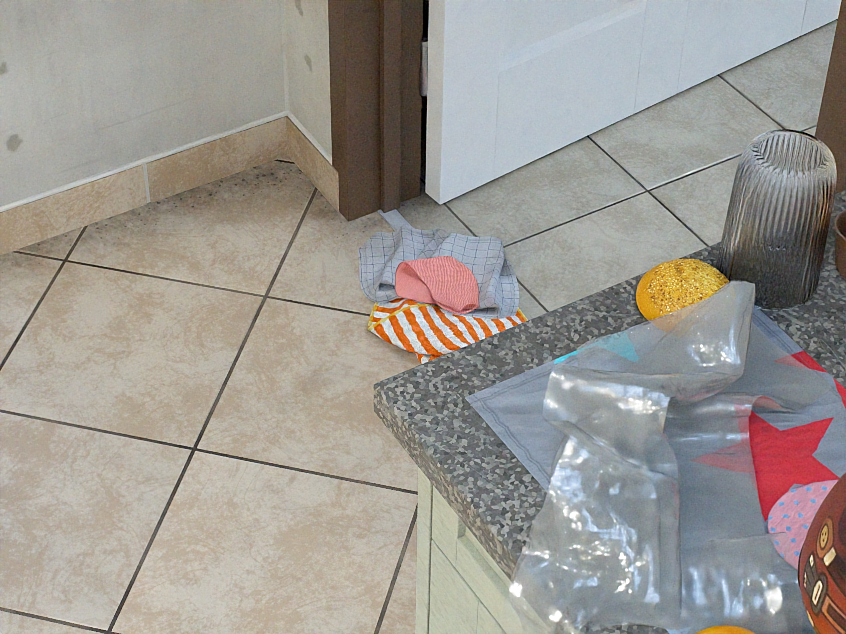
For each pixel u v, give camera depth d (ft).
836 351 4.338
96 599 7.453
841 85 5.413
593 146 9.796
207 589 7.499
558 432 4.122
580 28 9.293
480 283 8.915
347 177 9.095
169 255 9.079
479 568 4.411
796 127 9.952
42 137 8.793
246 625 7.364
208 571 7.570
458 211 9.368
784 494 3.974
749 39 10.268
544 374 4.262
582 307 4.443
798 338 4.370
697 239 9.224
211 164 9.449
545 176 9.595
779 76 10.315
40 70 8.548
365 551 7.665
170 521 7.772
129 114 8.995
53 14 8.396
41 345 8.577
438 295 8.784
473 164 9.342
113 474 7.971
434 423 4.142
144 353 8.545
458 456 4.066
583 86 9.550
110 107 8.904
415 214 9.342
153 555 7.630
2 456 8.042
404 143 9.161
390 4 8.488
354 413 8.270
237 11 8.964
